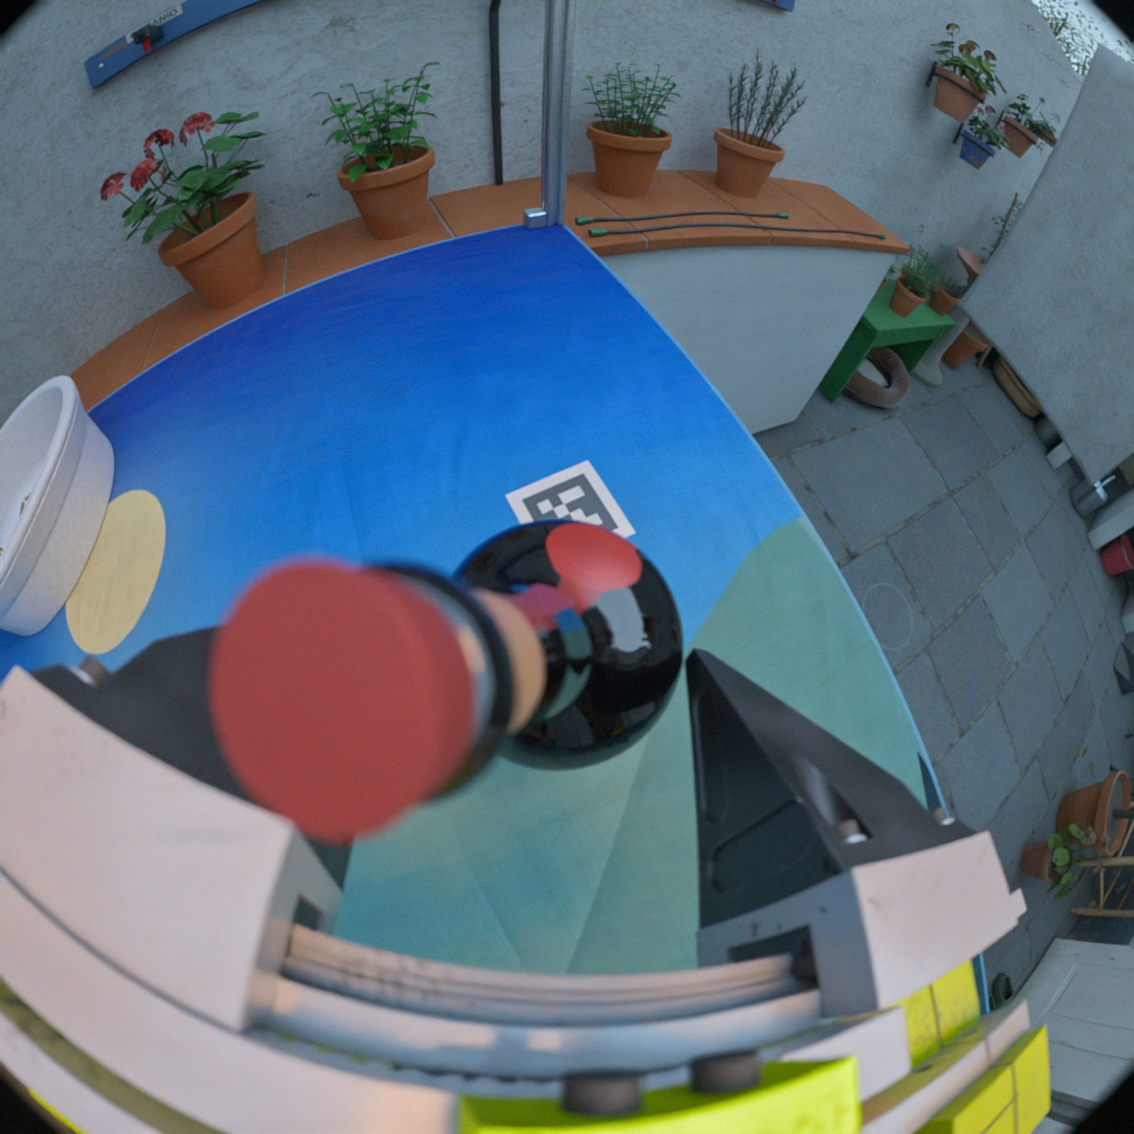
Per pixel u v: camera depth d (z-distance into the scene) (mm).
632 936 168
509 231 385
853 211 796
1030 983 511
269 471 261
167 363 312
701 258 682
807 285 830
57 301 366
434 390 290
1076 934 539
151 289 503
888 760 202
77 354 479
